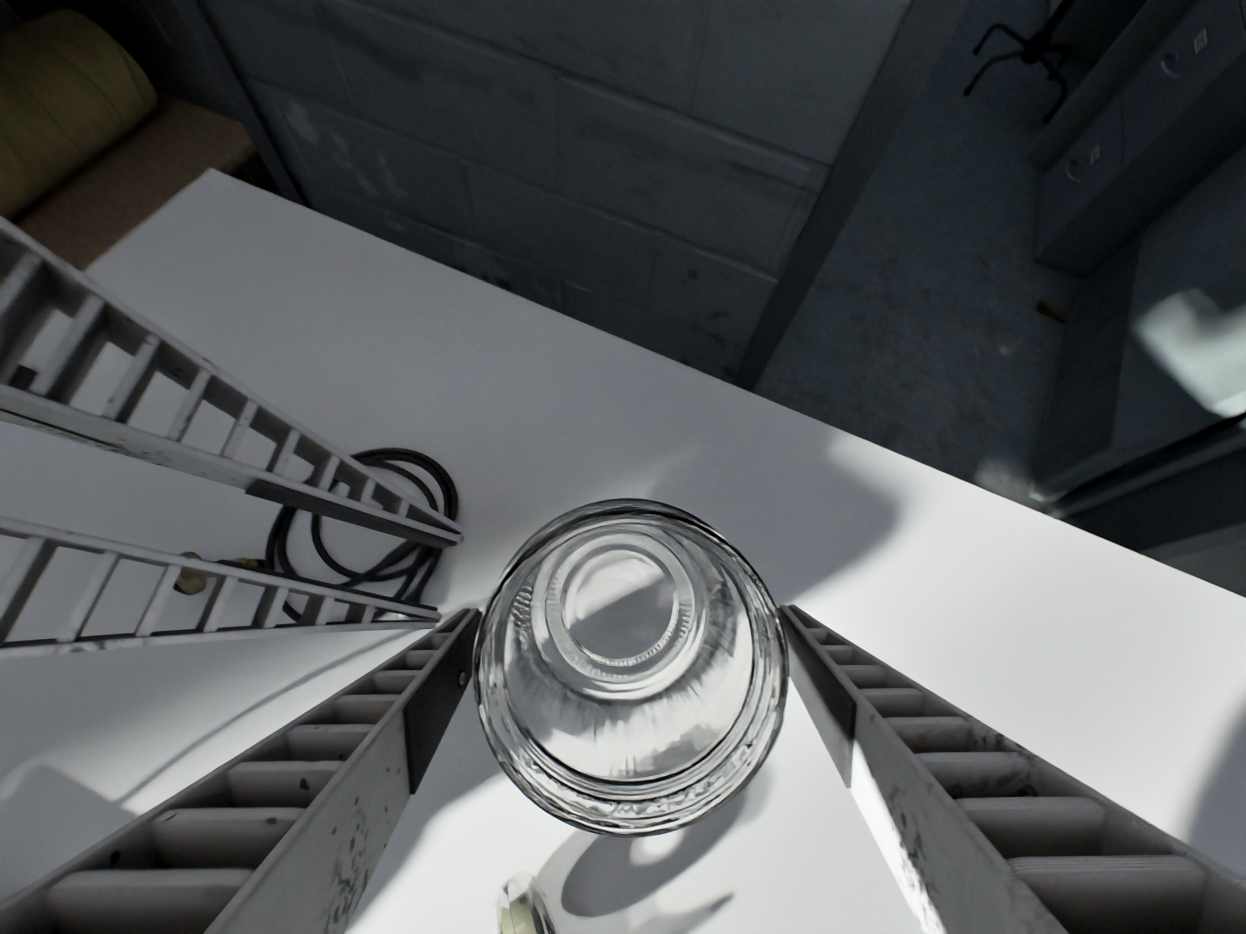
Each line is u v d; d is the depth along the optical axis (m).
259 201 0.615
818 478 0.539
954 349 1.688
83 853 0.059
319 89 0.952
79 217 0.920
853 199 0.740
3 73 0.823
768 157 0.749
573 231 1.004
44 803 0.372
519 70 0.781
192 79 1.051
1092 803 0.066
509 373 0.554
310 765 0.074
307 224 0.608
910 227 1.903
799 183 0.763
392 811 0.085
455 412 0.529
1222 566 1.094
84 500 0.459
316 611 0.115
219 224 0.596
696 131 0.757
